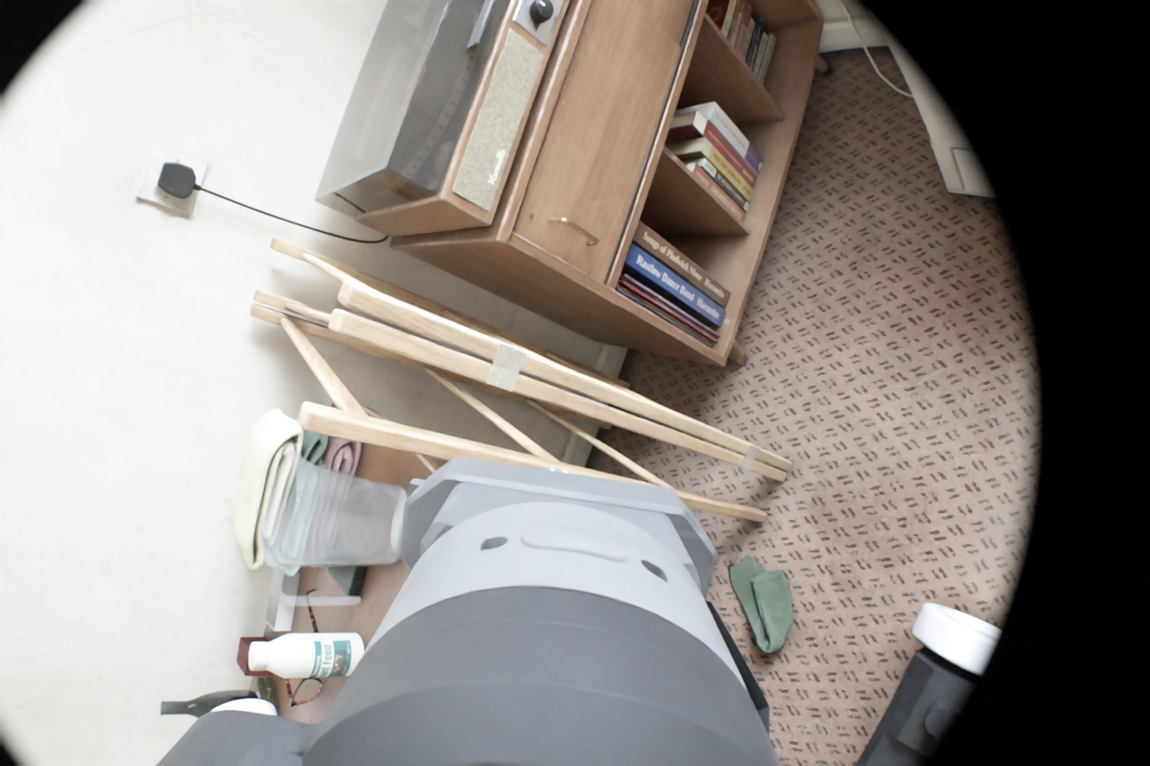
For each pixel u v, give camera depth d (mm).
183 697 939
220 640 953
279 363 879
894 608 731
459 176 565
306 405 431
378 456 702
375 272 926
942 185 769
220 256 784
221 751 73
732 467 1024
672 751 58
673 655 73
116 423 764
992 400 669
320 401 937
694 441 723
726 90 903
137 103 660
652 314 804
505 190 621
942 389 739
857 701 737
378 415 741
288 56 748
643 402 633
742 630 929
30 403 690
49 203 637
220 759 72
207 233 764
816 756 761
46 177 625
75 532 767
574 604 80
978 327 702
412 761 61
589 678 63
